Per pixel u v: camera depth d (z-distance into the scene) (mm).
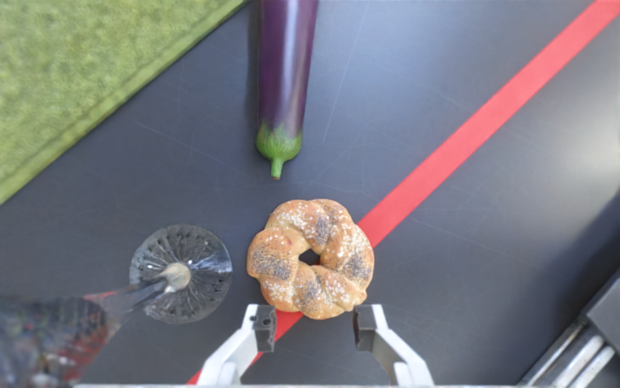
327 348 199
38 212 190
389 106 213
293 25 170
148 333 190
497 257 213
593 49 230
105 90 194
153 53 198
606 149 226
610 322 189
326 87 211
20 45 191
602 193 223
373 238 206
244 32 208
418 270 208
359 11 216
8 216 188
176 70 203
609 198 223
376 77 214
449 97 218
